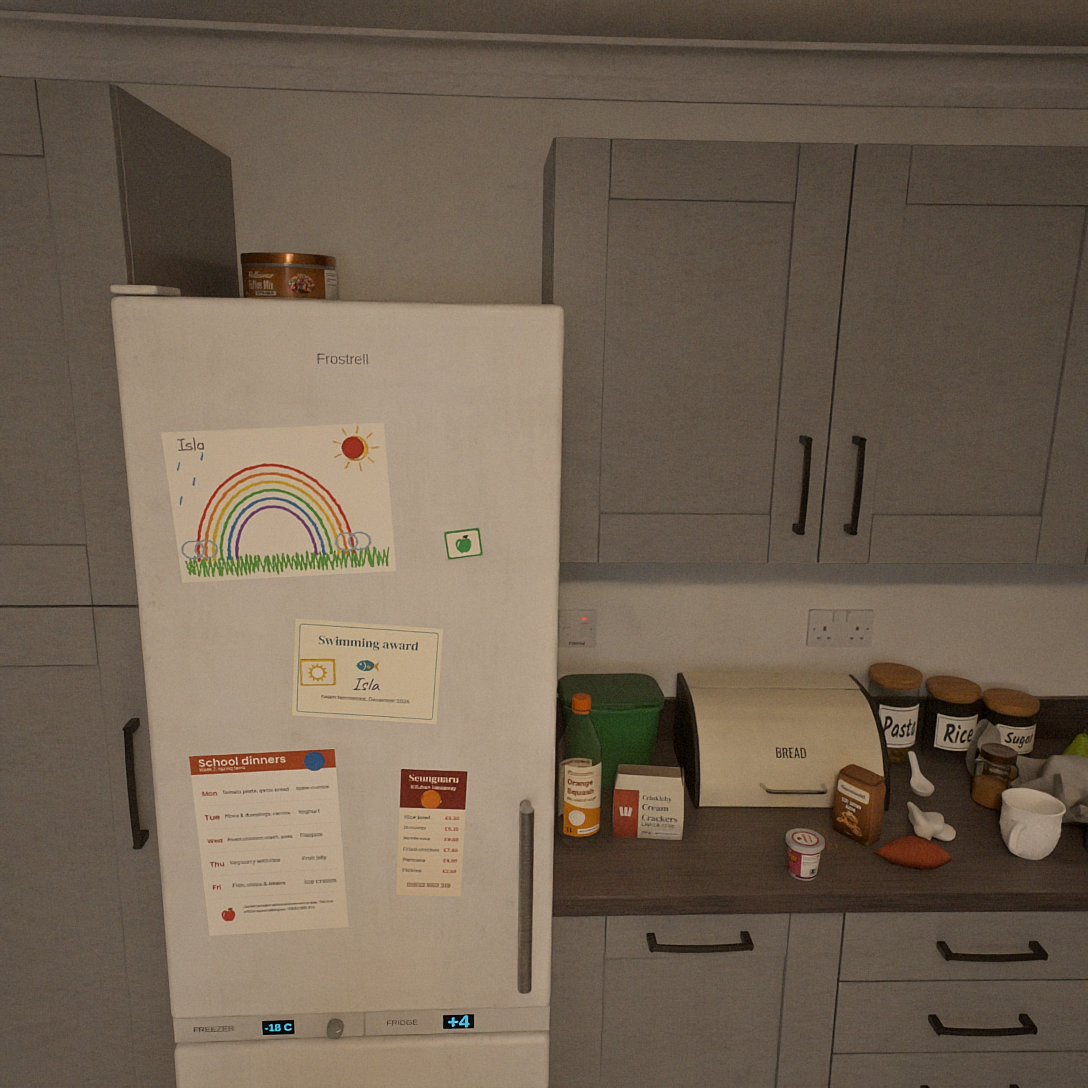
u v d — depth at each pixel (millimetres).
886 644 2110
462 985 1485
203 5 1594
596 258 1572
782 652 2102
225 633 1331
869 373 1641
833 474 1680
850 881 1594
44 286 1303
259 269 1641
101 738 1460
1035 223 1608
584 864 1627
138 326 1228
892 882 1594
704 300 1608
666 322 1613
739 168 1551
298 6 1585
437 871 1435
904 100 1832
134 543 1296
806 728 1855
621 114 1823
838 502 1693
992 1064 1677
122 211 1280
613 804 1703
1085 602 2112
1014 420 1686
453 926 1459
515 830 1427
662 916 1575
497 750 1395
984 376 1664
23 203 1277
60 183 1264
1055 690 2158
